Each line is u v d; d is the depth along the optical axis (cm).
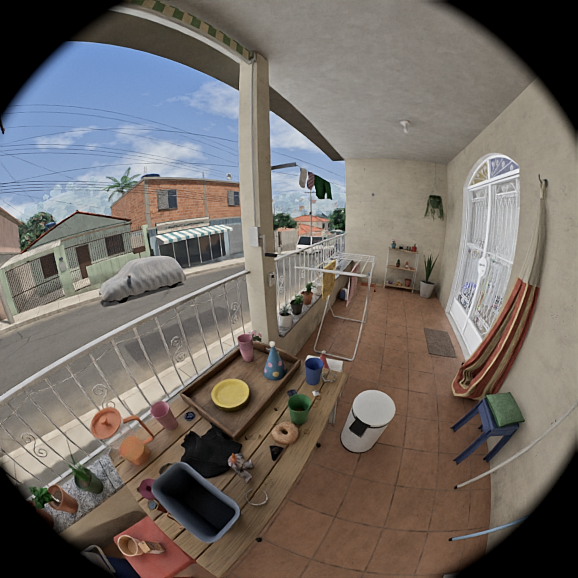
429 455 77.5
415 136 171.9
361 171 329.5
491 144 84.3
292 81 101.9
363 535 40.6
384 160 297.6
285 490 35.3
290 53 66.0
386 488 66.1
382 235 358.2
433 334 209.1
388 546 29.1
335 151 294.4
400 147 224.1
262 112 89.2
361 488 70.5
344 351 202.0
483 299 149.2
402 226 330.8
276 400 68.5
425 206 292.1
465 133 113.3
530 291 60.5
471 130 101.1
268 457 45.9
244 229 120.1
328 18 30.5
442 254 304.7
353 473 81.6
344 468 86.2
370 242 376.0
